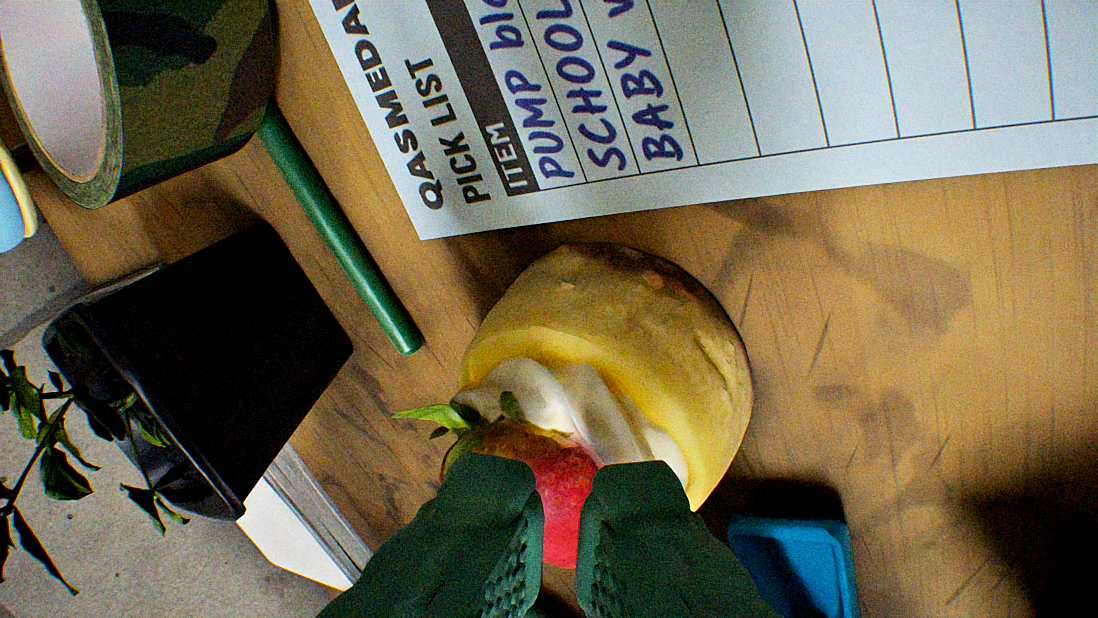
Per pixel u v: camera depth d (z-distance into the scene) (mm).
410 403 272
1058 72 95
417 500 325
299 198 214
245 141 204
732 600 94
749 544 200
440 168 180
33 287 391
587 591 116
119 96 145
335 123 200
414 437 287
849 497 183
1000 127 105
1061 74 95
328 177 216
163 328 202
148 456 261
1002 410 142
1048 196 112
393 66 168
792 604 216
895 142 117
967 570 175
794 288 154
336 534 393
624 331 150
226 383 215
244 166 237
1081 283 117
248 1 169
